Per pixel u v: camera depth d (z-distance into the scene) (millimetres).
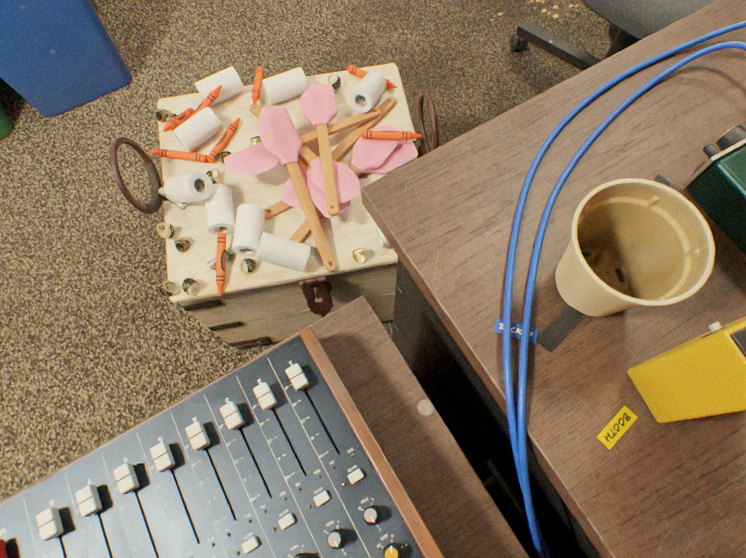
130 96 1401
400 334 779
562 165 453
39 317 1173
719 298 408
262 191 850
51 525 343
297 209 838
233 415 369
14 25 1129
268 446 369
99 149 1339
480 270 417
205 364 1134
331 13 1513
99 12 1512
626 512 352
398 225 432
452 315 403
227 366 1132
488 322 401
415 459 418
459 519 402
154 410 1098
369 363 447
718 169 397
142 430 380
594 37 1478
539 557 418
